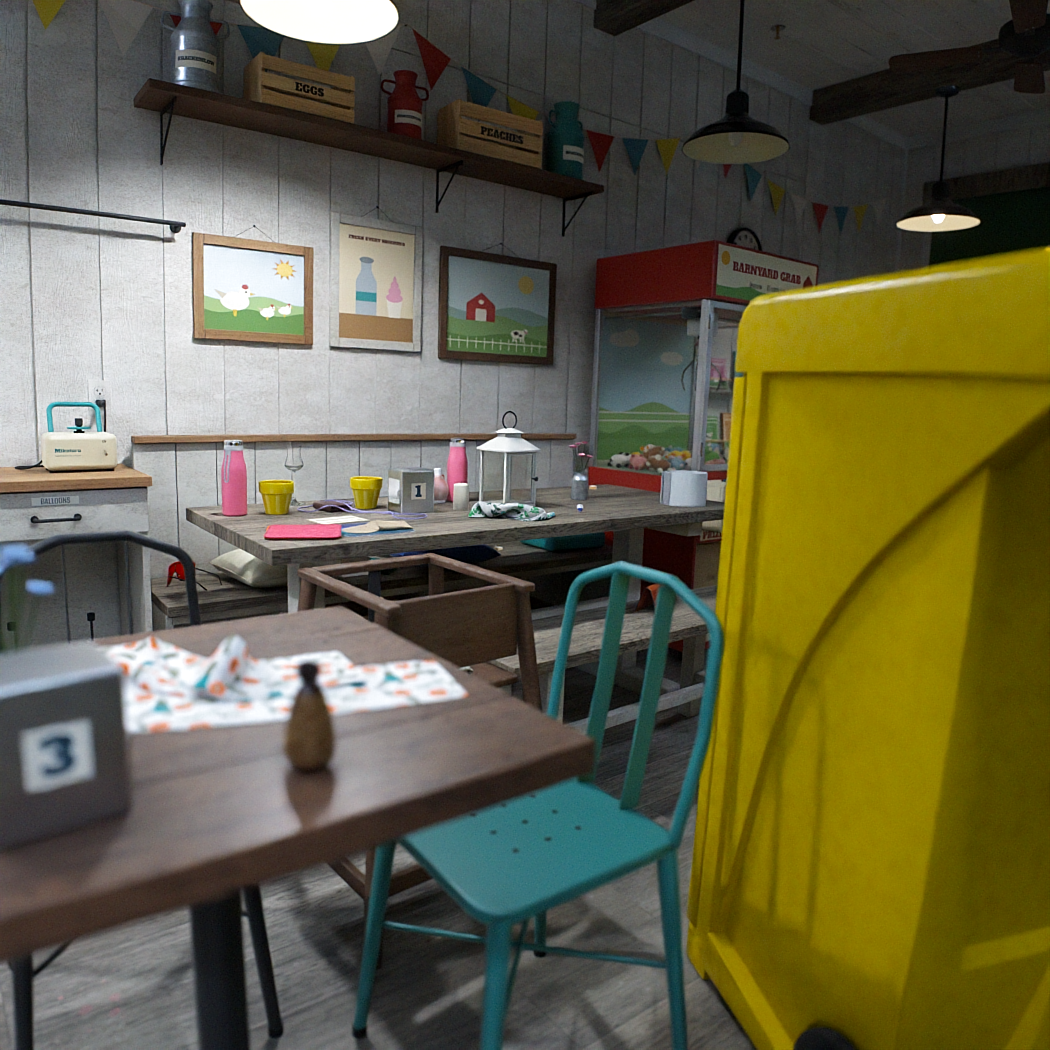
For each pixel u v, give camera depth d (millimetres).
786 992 1298
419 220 3208
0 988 1419
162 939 1589
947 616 966
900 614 1047
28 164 2374
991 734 1006
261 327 2879
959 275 898
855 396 1107
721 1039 1383
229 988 975
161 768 770
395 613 1514
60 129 2406
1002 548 955
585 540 3510
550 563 3289
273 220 2855
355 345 3100
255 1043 1338
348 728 884
